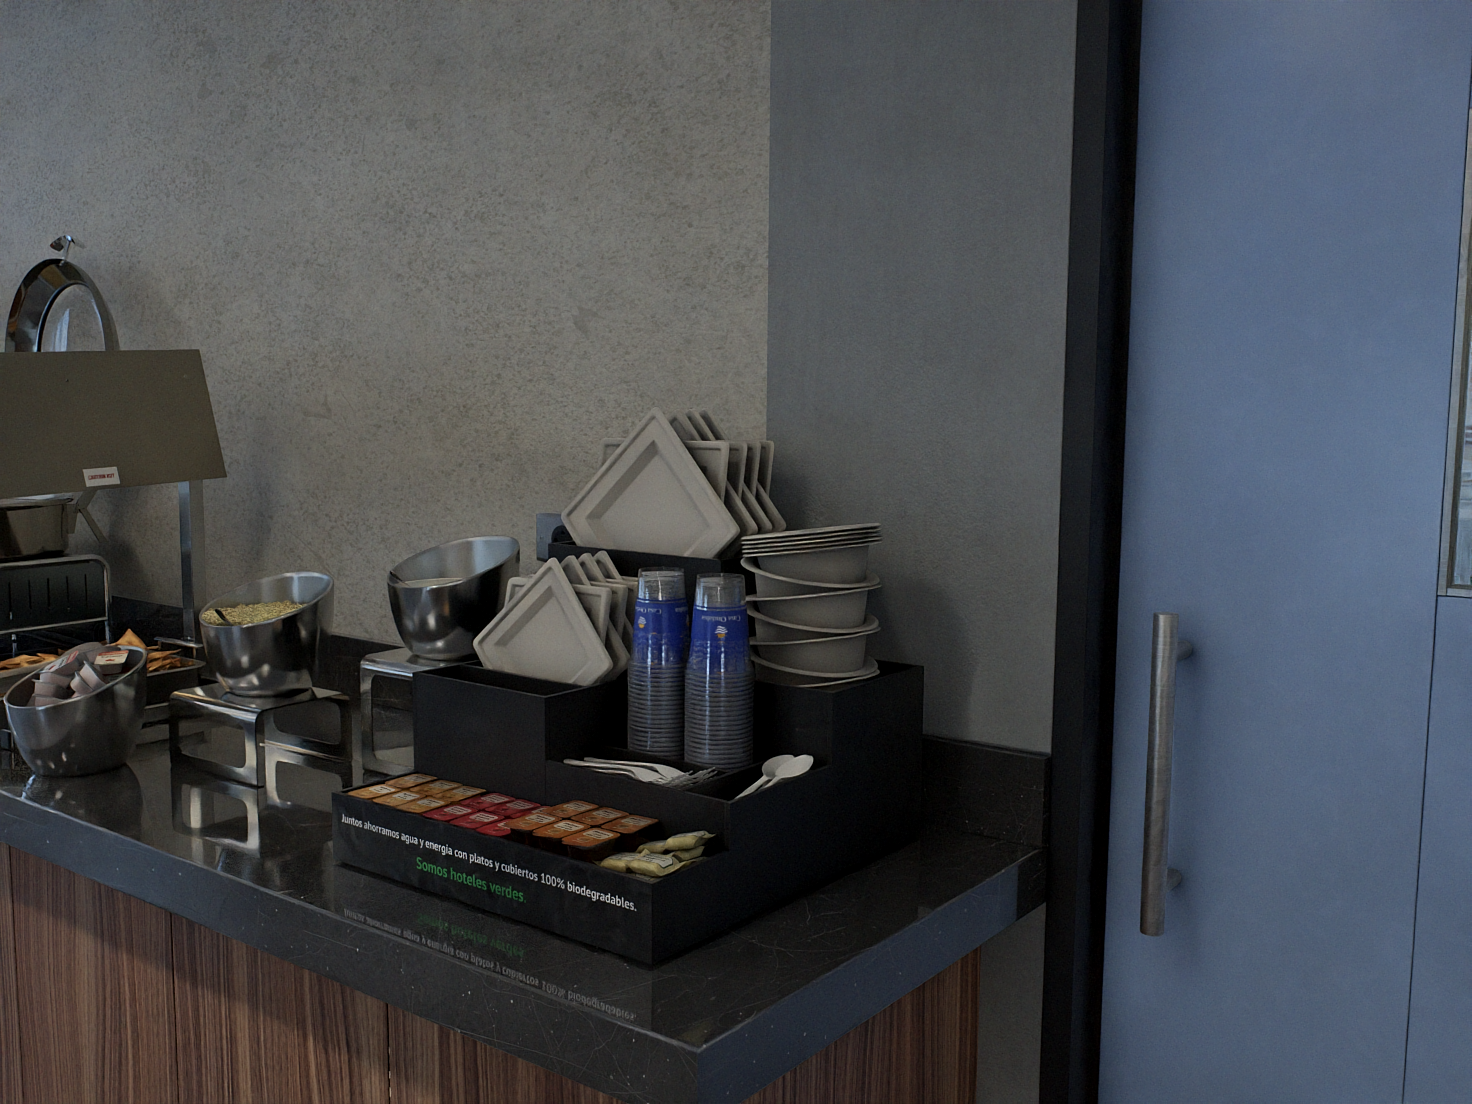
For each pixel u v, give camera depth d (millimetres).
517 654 1565
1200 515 1454
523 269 1945
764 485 1632
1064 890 1521
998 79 1486
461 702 1475
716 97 1718
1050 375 1479
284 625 1767
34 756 1747
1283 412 1394
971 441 1542
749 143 1694
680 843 1245
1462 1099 1348
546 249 1915
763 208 1690
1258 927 1454
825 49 1613
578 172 1867
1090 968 1563
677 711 1450
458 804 1410
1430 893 1349
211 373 2428
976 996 1594
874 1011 1251
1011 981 1575
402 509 2148
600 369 1874
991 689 1554
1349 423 1358
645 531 1625
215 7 2330
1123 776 1530
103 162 2582
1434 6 1282
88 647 2081
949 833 1568
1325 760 1399
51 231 2718
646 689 1447
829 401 1651
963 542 1559
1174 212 1443
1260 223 1392
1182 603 1474
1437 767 1336
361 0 2104
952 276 1539
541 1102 1288
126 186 2542
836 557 1445
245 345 2360
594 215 1856
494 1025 1180
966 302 1532
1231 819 1462
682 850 1251
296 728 2032
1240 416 1420
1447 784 1332
